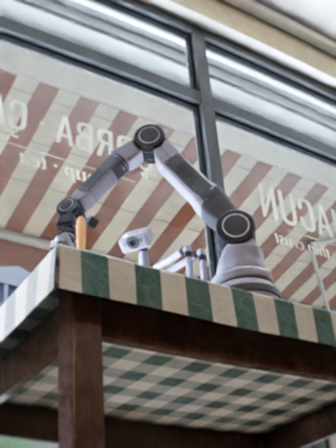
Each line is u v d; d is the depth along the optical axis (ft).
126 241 7.053
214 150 8.917
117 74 8.730
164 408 5.245
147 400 5.062
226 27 10.194
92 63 8.536
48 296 3.596
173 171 5.894
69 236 5.622
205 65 9.743
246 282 5.120
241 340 3.954
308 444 5.567
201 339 3.799
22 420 4.953
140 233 7.028
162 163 5.960
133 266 3.519
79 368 3.238
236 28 10.303
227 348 3.868
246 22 10.558
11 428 4.874
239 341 3.942
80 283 3.277
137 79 8.830
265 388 5.018
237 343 3.927
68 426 3.106
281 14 10.897
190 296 3.625
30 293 3.464
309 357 4.189
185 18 10.001
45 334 3.727
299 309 4.037
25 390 4.756
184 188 5.826
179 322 3.773
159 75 9.063
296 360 4.116
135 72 8.826
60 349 3.380
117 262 3.475
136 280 3.483
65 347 3.335
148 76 8.928
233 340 3.921
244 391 5.038
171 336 3.697
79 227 4.008
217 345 3.840
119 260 3.494
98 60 8.552
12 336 3.988
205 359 3.793
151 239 7.117
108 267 3.426
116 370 4.519
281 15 10.879
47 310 3.731
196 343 3.766
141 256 7.170
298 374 4.109
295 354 4.136
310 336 3.978
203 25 10.136
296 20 11.074
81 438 3.061
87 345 3.324
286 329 3.889
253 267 5.225
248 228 5.480
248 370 4.678
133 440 5.375
